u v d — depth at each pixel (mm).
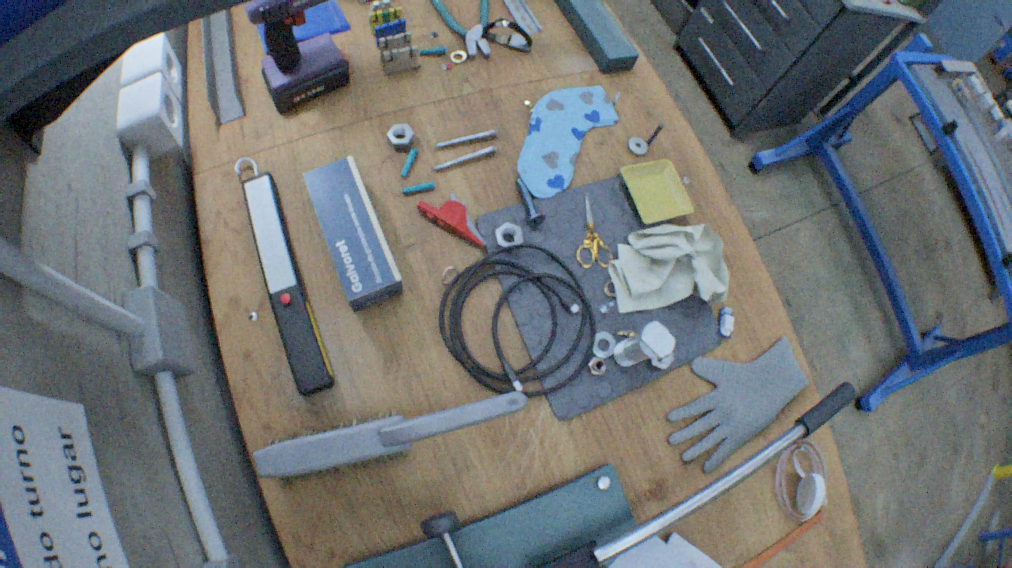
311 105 618
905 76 1022
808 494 508
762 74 1589
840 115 1589
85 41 150
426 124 633
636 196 636
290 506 455
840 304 1733
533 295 573
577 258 596
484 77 675
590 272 594
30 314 193
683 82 1973
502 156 634
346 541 453
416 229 582
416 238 578
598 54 701
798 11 1306
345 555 447
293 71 568
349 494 471
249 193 535
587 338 566
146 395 321
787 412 578
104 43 159
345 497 470
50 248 231
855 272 1806
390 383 519
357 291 494
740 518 521
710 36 1763
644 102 709
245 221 551
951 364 1768
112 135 360
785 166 1922
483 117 651
